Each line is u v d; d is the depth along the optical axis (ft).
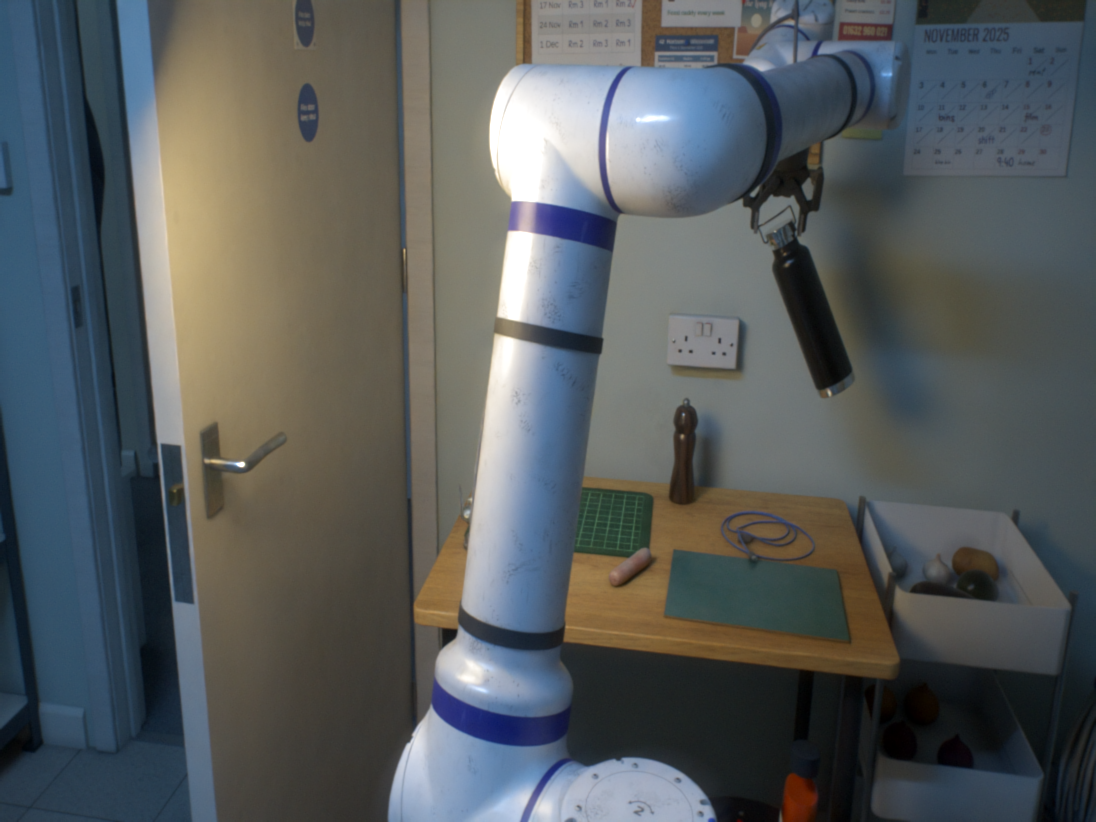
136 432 13.248
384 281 6.339
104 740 8.097
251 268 4.623
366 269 6.025
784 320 6.306
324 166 5.338
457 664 3.226
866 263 6.129
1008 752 5.975
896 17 5.754
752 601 5.170
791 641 4.854
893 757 6.066
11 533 7.698
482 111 6.317
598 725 7.290
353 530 6.092
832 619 5.016
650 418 6.628
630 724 7.240
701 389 6.516
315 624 5.615
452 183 6.469
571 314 3.105
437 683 3.271
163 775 7.884
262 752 5.061
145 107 3.817
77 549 7.669
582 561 5.588
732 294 6.324
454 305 6.676
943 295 6.095
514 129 3.148
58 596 7.876
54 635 7.980
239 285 4.523
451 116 6.360
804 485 6.554
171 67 3.889
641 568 5.465
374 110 5.986
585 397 3.189
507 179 3.251
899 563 6.172
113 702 8.044
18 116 6.900
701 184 2.872
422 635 7.309
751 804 5.315
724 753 7.161
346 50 5.524
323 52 5.234
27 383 7.431
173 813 7.494
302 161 5.074
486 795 3.136
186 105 4.009
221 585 4.539
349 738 6.253
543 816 3.051
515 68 3.248
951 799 5.523
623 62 6.051
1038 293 5.993
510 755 3.131
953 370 6.197
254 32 4.508
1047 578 5.497
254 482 4.788
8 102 6.887
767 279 6.261
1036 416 6.176
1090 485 6.223
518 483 3.136
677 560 5.578
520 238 3.138
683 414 6.182
